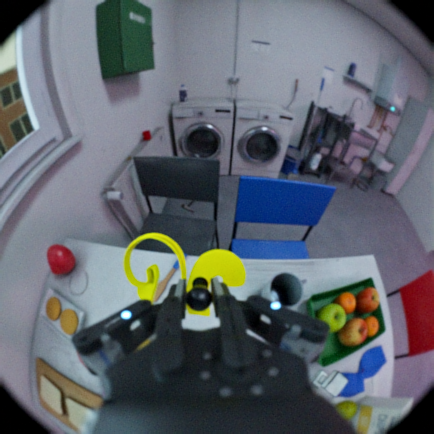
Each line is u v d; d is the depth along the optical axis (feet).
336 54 3.006
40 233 1.064
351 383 0.491
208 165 2.117
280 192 1.910
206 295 0.380
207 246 2.531
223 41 3.546
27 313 0.651
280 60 3.907
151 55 1.908
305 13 1.948
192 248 2.499
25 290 0.727
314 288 1.186
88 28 0.627
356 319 0.794
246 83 4.867
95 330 0.167
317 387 0.587
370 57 2.353
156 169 2.255
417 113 2.519
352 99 4.327
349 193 5.998
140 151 2.833
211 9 2.413
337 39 2.428
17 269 0.683
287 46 3.375
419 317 0.742
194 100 4.793
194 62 4.254
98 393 0.479
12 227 0.677
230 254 0.541
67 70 0.823
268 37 3.221
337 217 4.988
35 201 0.984
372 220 4.931
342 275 1.240
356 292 1.095
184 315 0.341
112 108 2.018
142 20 1.117
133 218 2.819
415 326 0.737
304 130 5.963
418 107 2.281
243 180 1.835
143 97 2.901
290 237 4.429
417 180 4.316
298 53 3.504
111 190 2.152
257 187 1.887
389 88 2.663
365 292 0.931
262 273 1.302
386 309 0.900
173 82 4.429
